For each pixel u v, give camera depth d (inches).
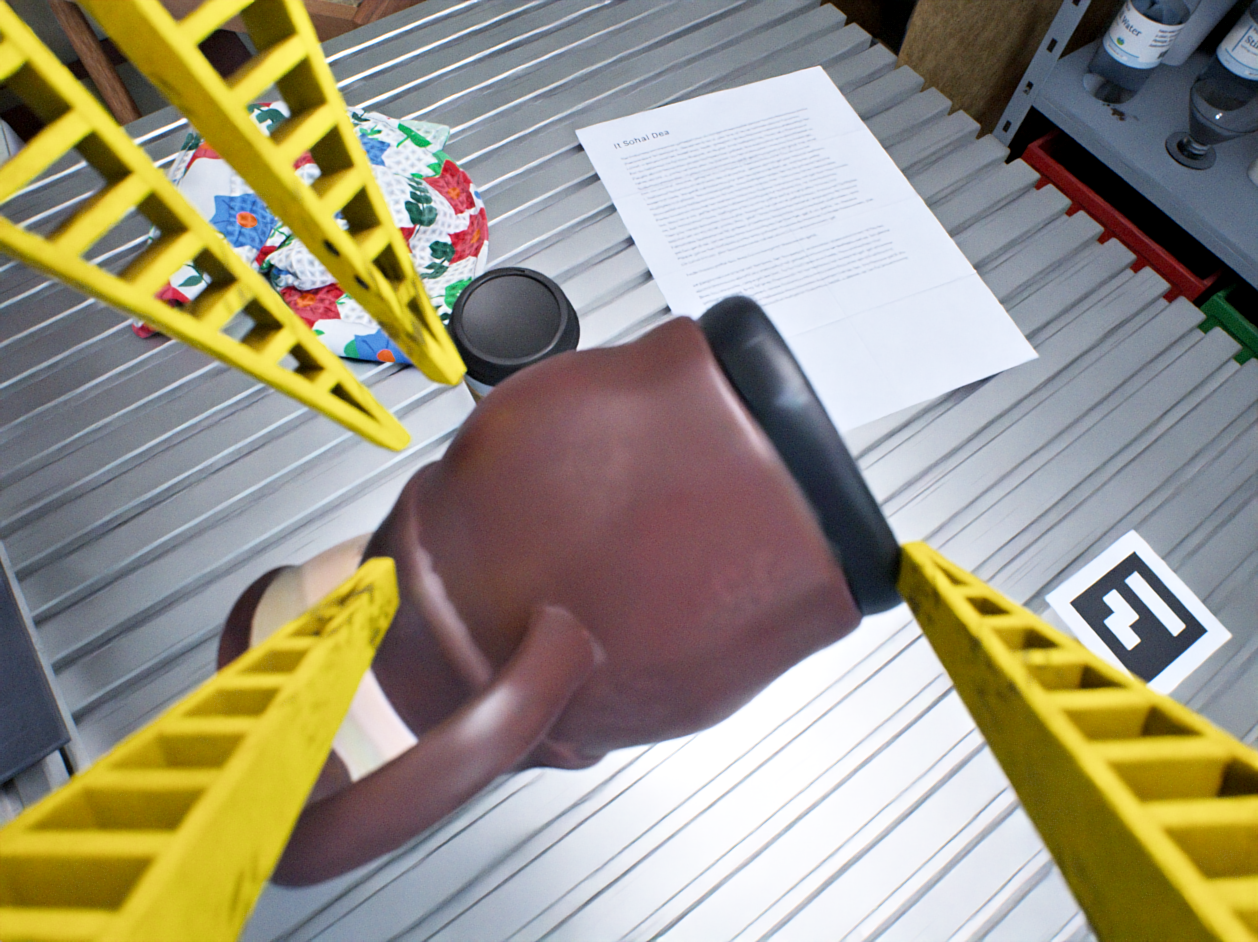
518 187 22.09
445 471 6.11
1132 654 16.98
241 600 6.86
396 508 6.32
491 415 6.01
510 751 4.86
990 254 21.71
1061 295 21.16
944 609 4.83
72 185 21.64
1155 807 3.04
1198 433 19.46
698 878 15.28
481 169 22.34
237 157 4.89
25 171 3.84
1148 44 42.70
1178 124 46.18
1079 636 17.12
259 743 3.66
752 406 5.45
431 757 4.68
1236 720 16.44
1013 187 22.81
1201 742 3.40
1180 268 46.98
